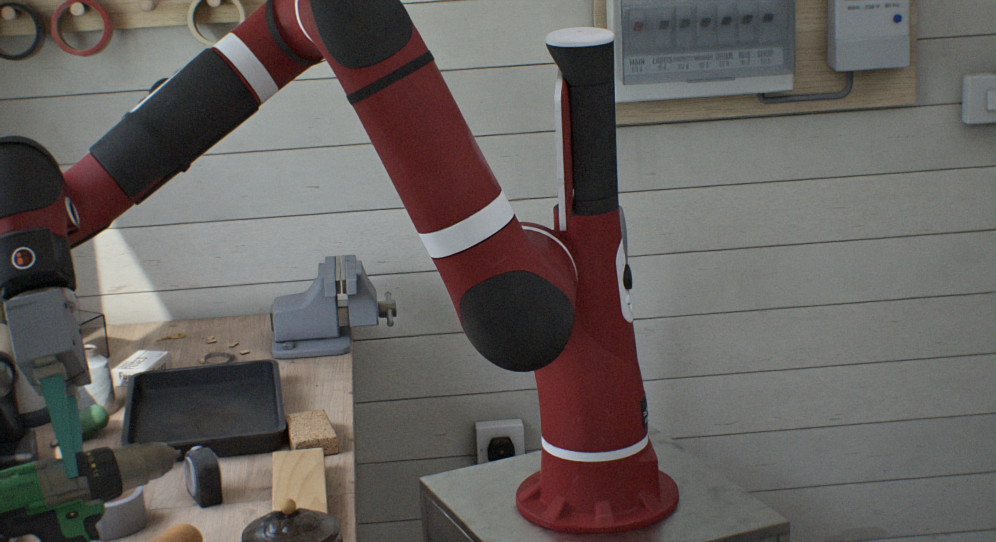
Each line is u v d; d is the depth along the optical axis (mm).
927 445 3348
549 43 2128
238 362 2820
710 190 3169
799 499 3358
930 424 3336
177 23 2987
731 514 2253
